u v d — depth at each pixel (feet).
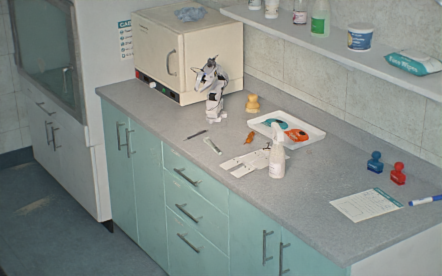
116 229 13.115
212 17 11.018
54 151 13.717
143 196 11.342
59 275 11.911
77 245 12.677
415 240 7.981
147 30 11.045
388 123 9.074
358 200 8.370
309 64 10.059
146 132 10.622
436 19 8.014
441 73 7.863
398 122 8.924
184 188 10.073
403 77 7.773
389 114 9.017
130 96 11.270
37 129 14.241
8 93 14.687
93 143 12.050
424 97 8.463
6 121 14.886
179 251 10.768
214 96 10.103
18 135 15.155
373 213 8.115
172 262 11.088
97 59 11.516
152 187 10.966
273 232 8.433
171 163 10.205
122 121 11.246
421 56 7.841
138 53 11.512
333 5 9.337
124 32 11.612
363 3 8.881
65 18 11.226
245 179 8.873
